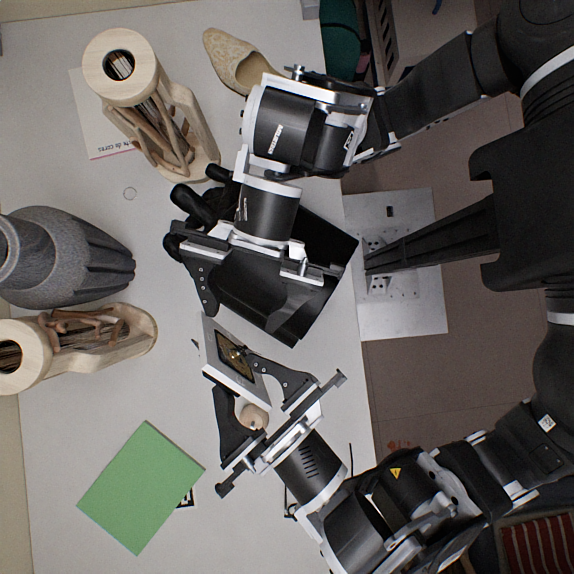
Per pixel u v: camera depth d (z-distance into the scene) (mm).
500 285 313
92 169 710
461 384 1407
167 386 693
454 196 1437
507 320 1417
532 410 306
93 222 706
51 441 689
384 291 931
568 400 250
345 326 697
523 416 309
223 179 621
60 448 688
